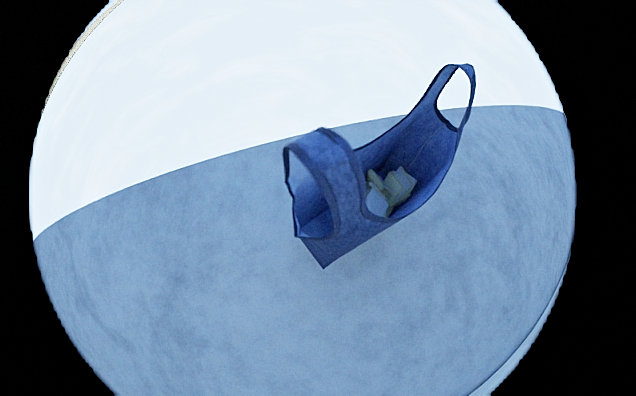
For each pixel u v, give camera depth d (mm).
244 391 650
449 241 856
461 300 758
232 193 950
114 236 877
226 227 897
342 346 725
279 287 812
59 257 804
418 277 809
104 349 638
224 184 965
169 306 773
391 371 672
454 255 832
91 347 614
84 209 929
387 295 790
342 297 794
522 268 772
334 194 281
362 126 1067
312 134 280
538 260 770
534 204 898
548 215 863
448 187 946
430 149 618
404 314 759
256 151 1022
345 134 1049
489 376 556
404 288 797
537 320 605
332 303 787
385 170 858
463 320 723
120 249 854
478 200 920
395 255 845
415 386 630
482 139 1053
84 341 614
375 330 742
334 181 268
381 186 687
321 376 680
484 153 1018
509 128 1102
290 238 879
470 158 1005
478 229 868
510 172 976
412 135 637
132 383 585
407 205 608
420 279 806
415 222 891
